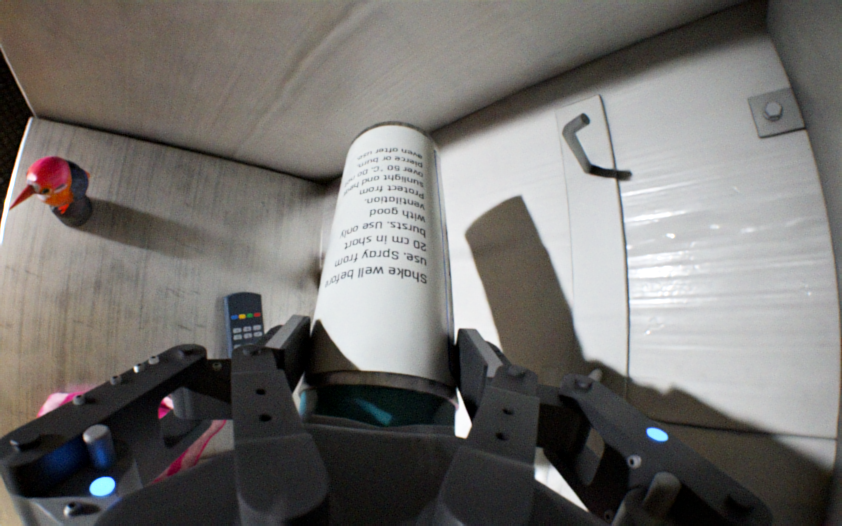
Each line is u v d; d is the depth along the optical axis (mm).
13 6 156
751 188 131
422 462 53
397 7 198
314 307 512
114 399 58
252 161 471
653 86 182
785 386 105
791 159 112
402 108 325
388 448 56
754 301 126
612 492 54
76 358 312
